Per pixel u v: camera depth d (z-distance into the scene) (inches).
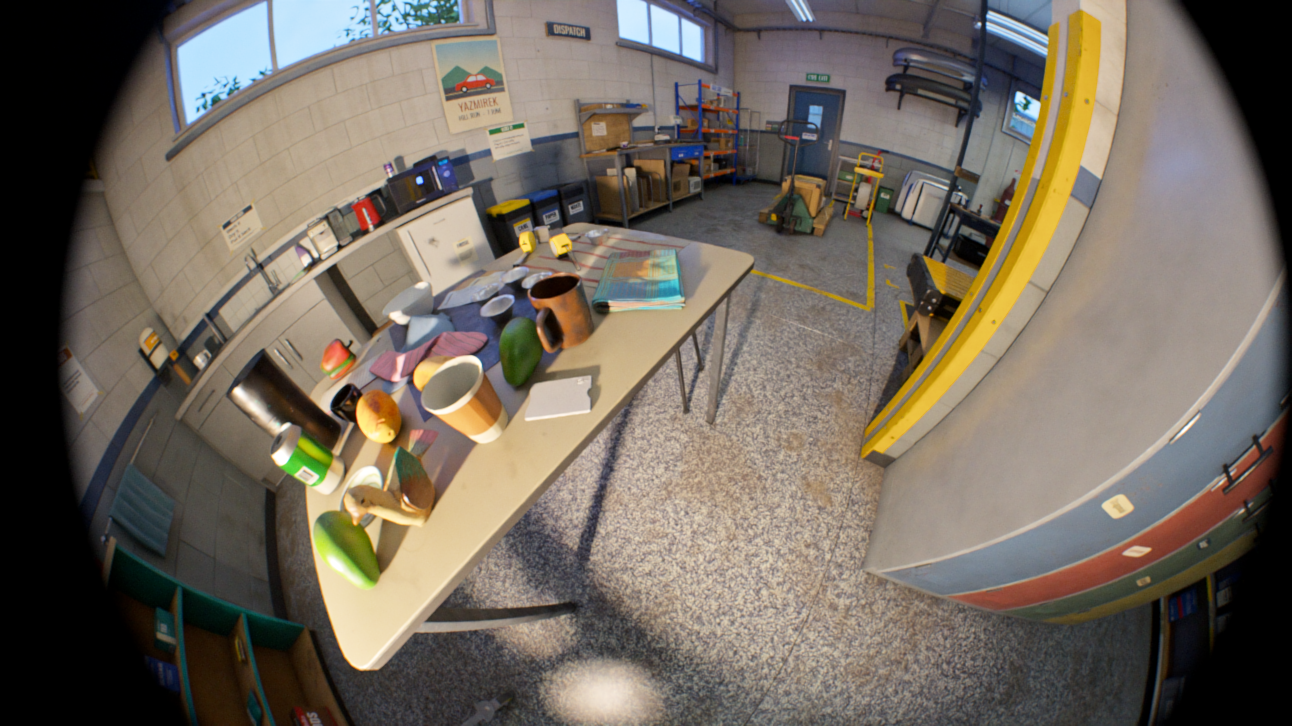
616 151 88.74
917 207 133.04
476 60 46.94
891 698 11.78
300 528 20.67
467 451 10.89
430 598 5.92
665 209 140.63
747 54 139.64
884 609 20.91
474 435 10.47
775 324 62.76
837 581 25.09
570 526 32.45
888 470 33.61
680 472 38.35
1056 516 5.75
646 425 44.52
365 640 3.49
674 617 24.15
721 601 25.31
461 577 7.17
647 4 79.62
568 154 94.80
